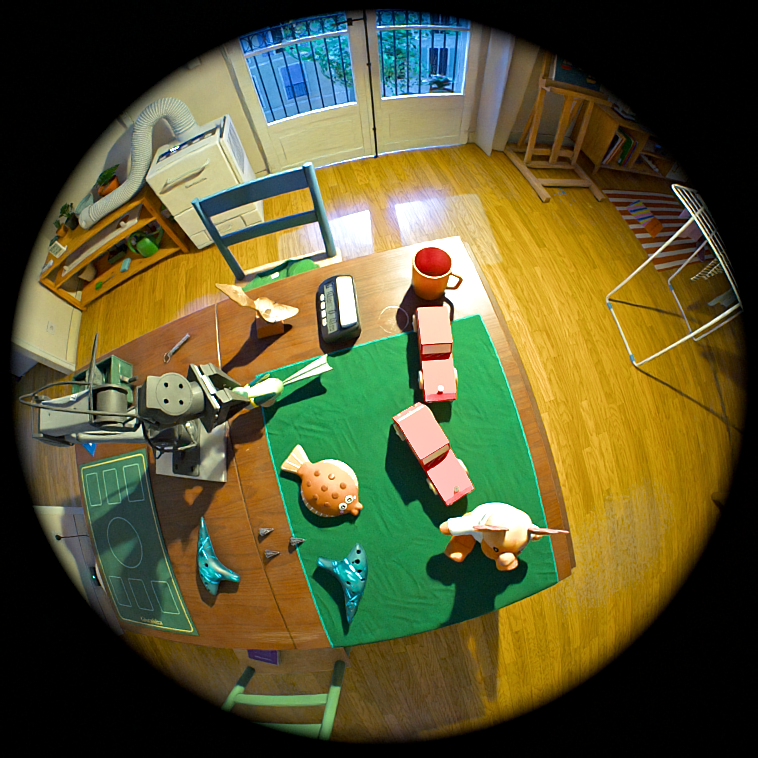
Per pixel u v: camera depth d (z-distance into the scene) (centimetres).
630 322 144.9
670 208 171.5
